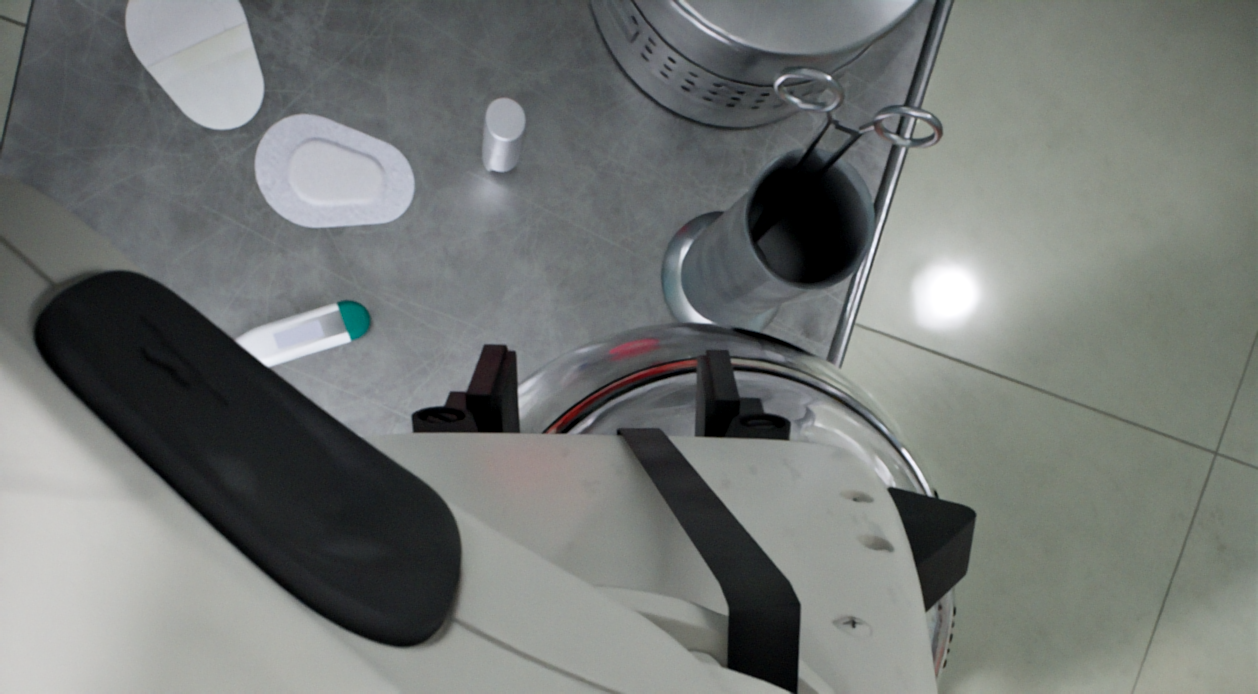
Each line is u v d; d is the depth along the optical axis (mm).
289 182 653
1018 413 1663
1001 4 1557
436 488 184
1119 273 1655
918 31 706
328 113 652
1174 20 1606
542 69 669
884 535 182
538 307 692
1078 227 1632
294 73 645
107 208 639
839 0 559
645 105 683
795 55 563
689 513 158
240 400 84
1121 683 1771
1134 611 1754
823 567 167
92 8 621
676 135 690
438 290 679
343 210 661
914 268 1597
